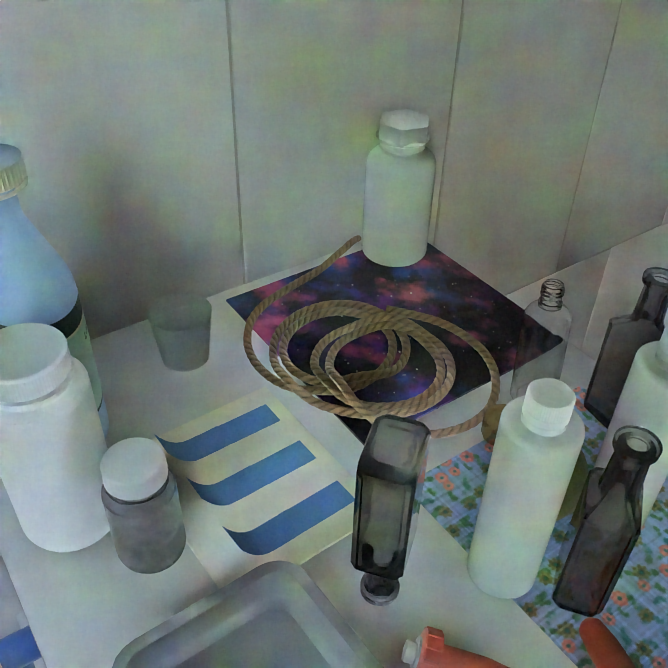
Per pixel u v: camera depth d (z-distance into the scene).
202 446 0.623
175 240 0.789
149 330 0.747
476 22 0.867
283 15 0.719
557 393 0.420
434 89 0.887
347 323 0.758
